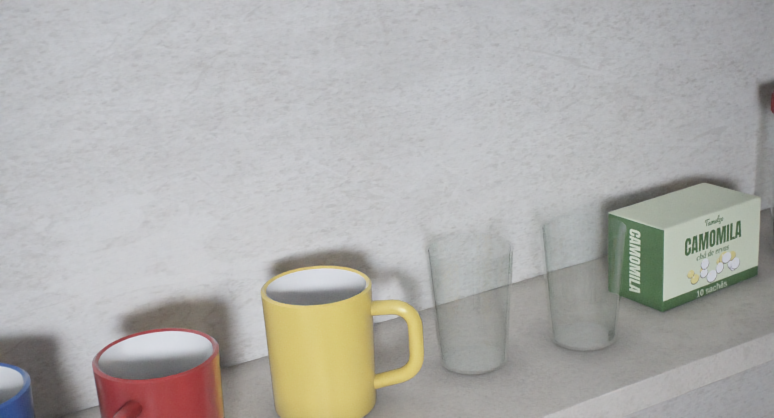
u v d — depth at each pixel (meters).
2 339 0.839
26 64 0.802
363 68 0.939
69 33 0.812
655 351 0.917
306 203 0.942
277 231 0.934
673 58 1.111
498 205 1.044
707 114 1.152
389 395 0.873
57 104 0.819
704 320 0.967
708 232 0.998
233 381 0.911
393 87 0.958
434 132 0.990
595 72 1.066
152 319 0.896
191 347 0.772
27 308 0.843
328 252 0.963
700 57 1.129
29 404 0.706
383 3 0.935
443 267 1.029
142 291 0.886
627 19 1.070
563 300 1.025
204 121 0.879
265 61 0.894
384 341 0.966
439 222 1.015
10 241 0.825
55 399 0.870
